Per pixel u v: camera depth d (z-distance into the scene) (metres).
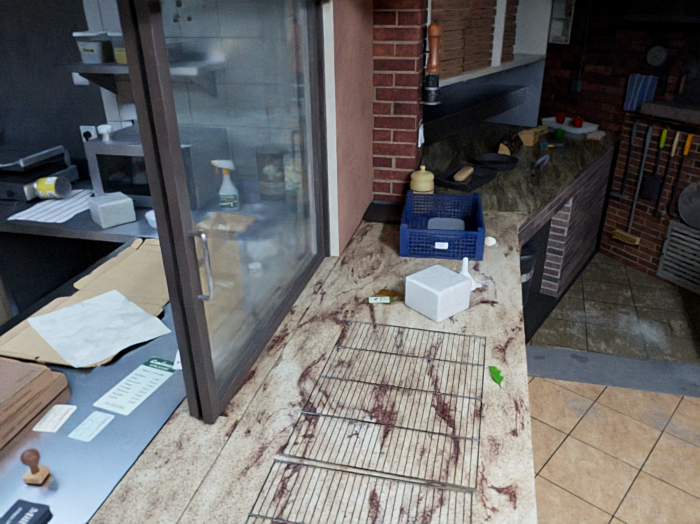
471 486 1.081
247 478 1.104
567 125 4.049
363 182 2.355
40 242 2.797
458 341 1.532
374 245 2.133
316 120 1.774
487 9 2.929
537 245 3.322
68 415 1.274
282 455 1.151
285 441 1.195
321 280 1.873
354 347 1.513
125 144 2.390
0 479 1.108
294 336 1.565
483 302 1.729
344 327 1.601
